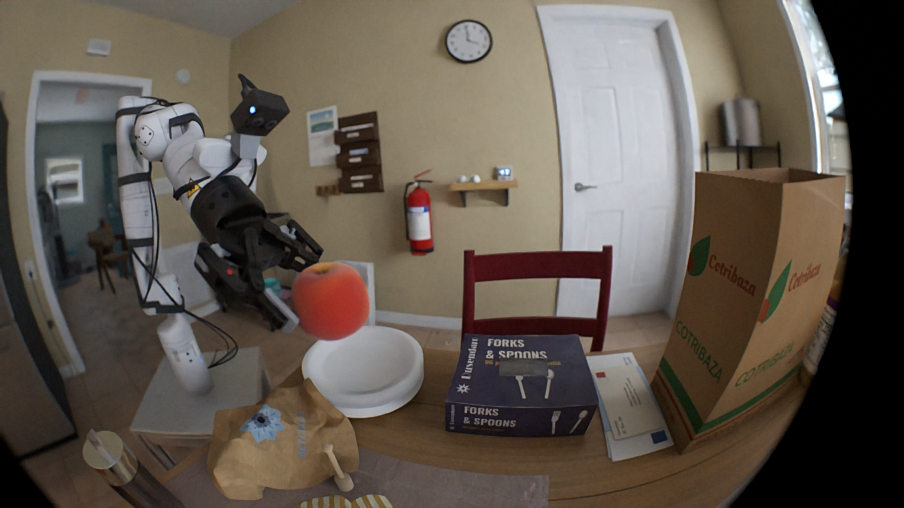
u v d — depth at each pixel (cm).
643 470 11.4
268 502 16.7
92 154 308.6
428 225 160.8
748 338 7.8
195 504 12.4
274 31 207.2
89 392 66.4
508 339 41.0
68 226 257.0
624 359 33.3
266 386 69.3
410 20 162.2
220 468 17.3
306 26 193.6
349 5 177.2
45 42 59.4
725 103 73.8
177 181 24.7
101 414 57.1
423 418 33.3
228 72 234.5
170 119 28.3
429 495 19.3
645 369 28.7
